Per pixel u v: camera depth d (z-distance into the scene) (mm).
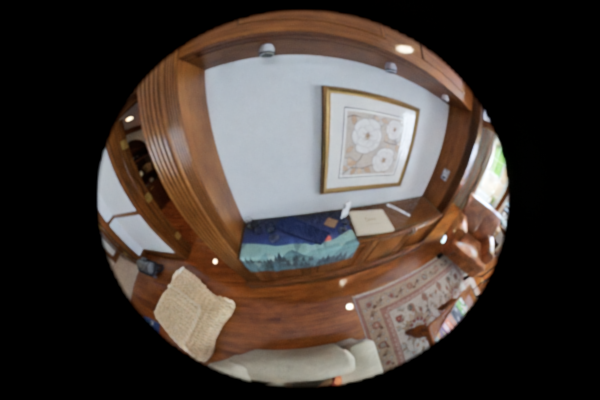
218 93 464
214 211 613
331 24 155
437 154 904
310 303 1061
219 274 1280
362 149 791
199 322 631
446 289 783
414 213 1028
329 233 920
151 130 233
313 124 678
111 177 427
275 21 134
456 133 611
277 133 683
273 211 1041
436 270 1063
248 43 224
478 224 835
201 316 695
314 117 652
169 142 288
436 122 681
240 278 1273
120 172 469
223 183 746
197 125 438
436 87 365
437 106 579
